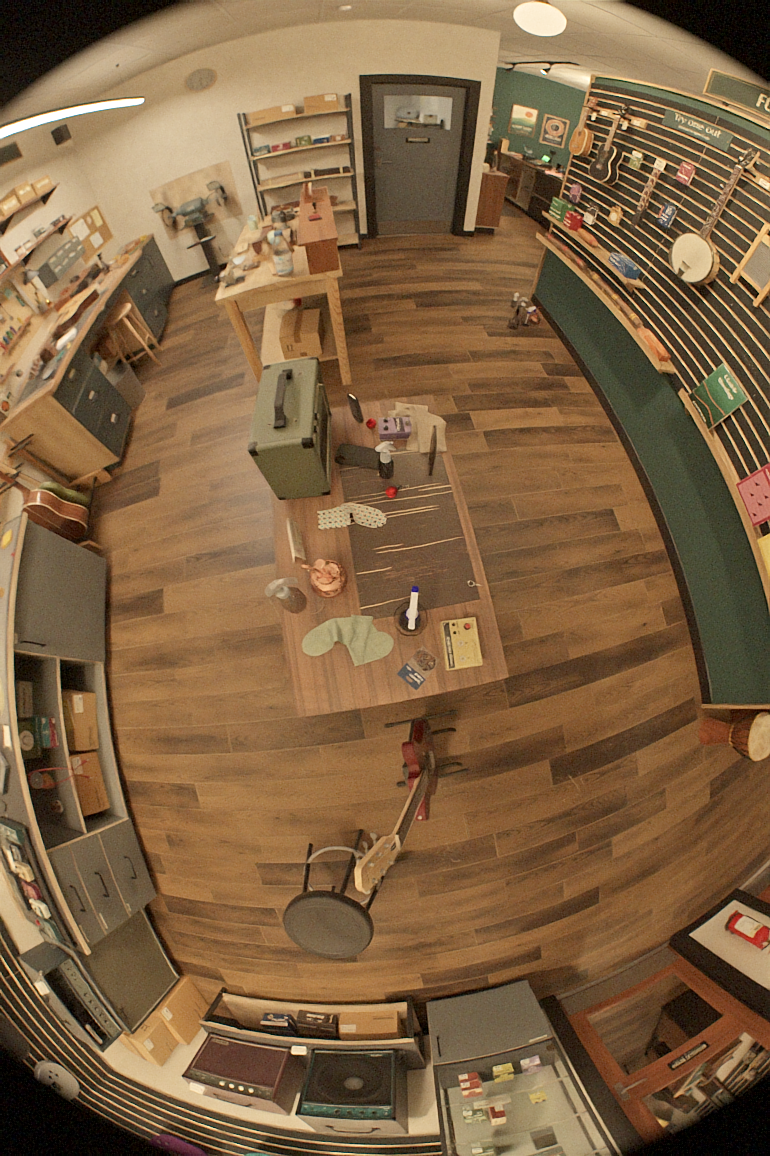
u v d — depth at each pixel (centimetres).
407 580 99.0
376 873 58.3
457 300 243.6
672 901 120.3
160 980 81.9
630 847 136.7
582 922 123.6
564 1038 62.0
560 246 165.0
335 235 109.6
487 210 261.5
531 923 126.1
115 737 151.3
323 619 96.1
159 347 229.3
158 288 230.9
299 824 144.6
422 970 117.5
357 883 53.4
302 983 111.4
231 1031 64.4
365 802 148.7
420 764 113.6
